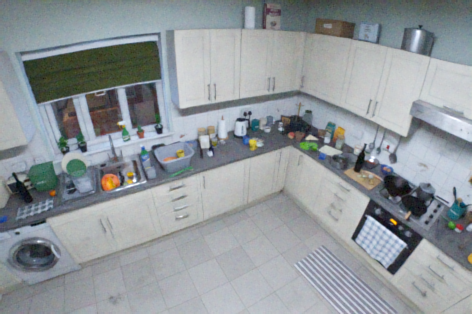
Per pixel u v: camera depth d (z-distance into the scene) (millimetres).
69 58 1669
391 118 1879
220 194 2584
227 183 2559
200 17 2097
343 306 1872
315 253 2429
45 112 1832
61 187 1876
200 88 2150
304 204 2885
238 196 2763
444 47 1506
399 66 1674
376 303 1857
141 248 2414
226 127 2718
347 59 2110
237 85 2338
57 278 1932
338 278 2142
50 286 1845
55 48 1642
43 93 1677
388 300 1871
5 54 1353
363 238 2040
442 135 1712
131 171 2374
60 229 1726
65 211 1664
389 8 1801
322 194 2561
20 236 1563
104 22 1678
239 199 2800
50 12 1413
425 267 1554
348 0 2149
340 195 2321
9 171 1737
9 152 1675
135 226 2170
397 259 1782
